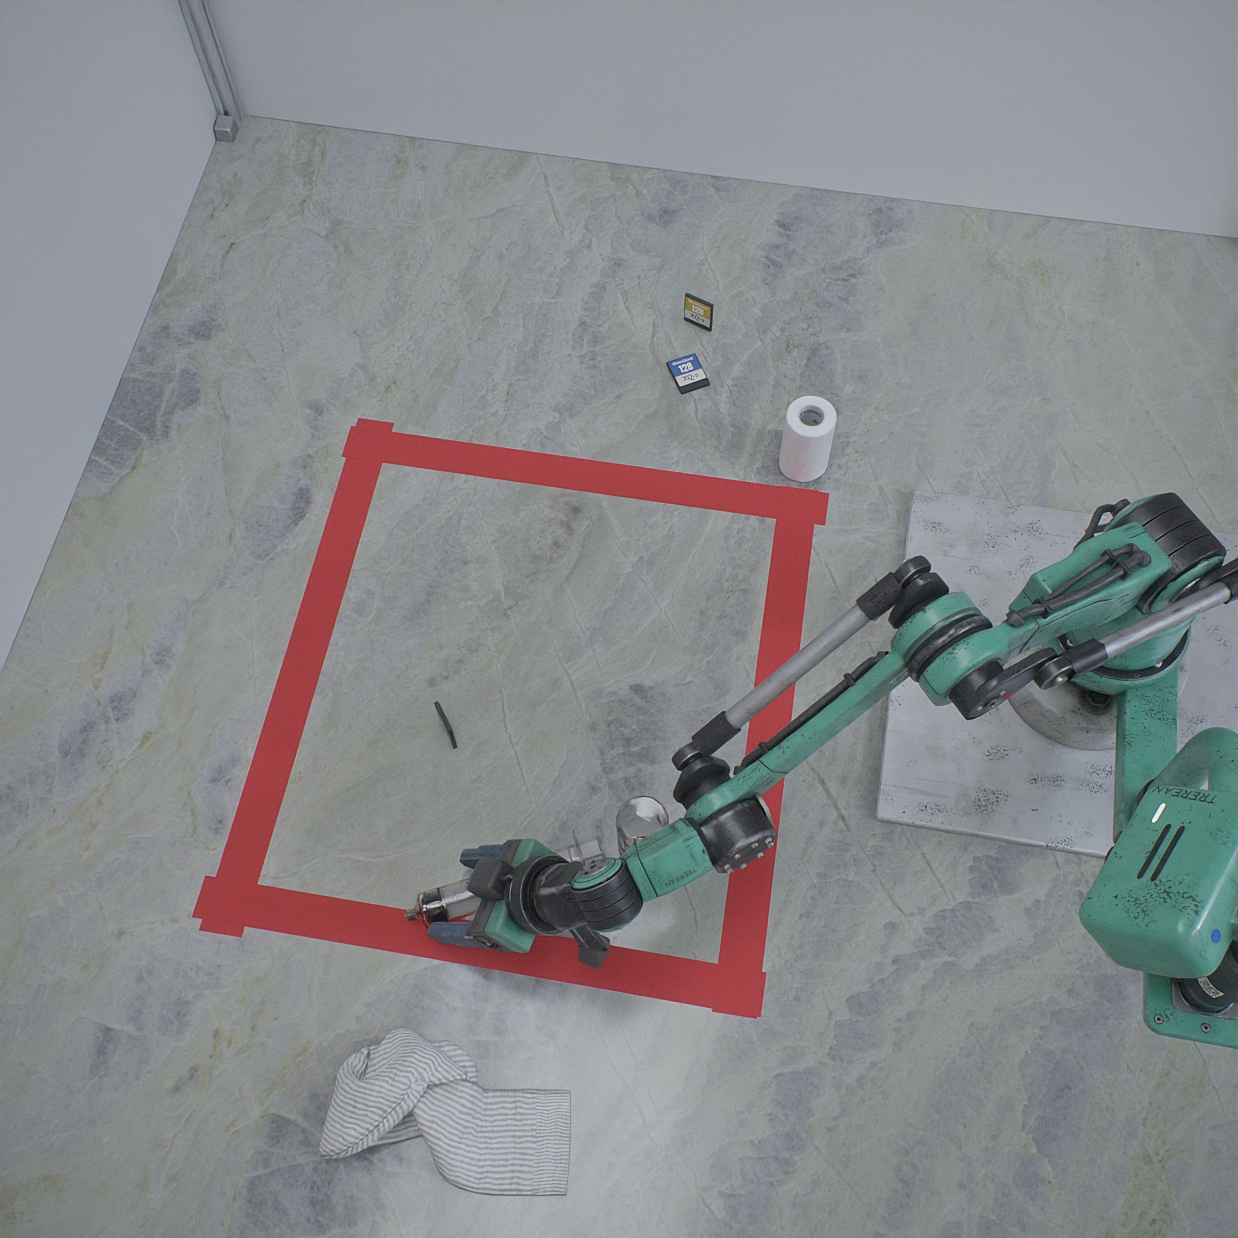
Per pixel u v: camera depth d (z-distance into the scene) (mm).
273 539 1333
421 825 1210
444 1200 1081
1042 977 1149
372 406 1396
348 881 1189
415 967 1158
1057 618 997
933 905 1175
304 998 1148
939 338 1424
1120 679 1139
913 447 1368
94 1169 1095
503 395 1400
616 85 1436
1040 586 1006
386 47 1446
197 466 1368
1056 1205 1076
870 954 1158
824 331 1429
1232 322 1427
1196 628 1270
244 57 1492
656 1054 1126
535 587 1307
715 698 1257
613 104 1458
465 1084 1086
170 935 1172
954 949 1159
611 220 1495
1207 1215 1072
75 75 1251
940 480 1352
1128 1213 1073
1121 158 1408
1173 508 1050
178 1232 1075
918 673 980
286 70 1497
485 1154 1087
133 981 1156
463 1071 1093
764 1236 1068
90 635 1291
